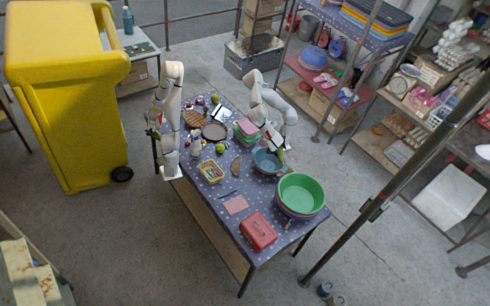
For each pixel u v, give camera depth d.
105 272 2.249
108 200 2.636
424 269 2.636
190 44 4.449
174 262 2.373
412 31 3.690
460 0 4.326
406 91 2.602
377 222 2.888
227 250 2.251
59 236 2.372
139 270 2.295
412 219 2.969
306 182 1.974
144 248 2.410
